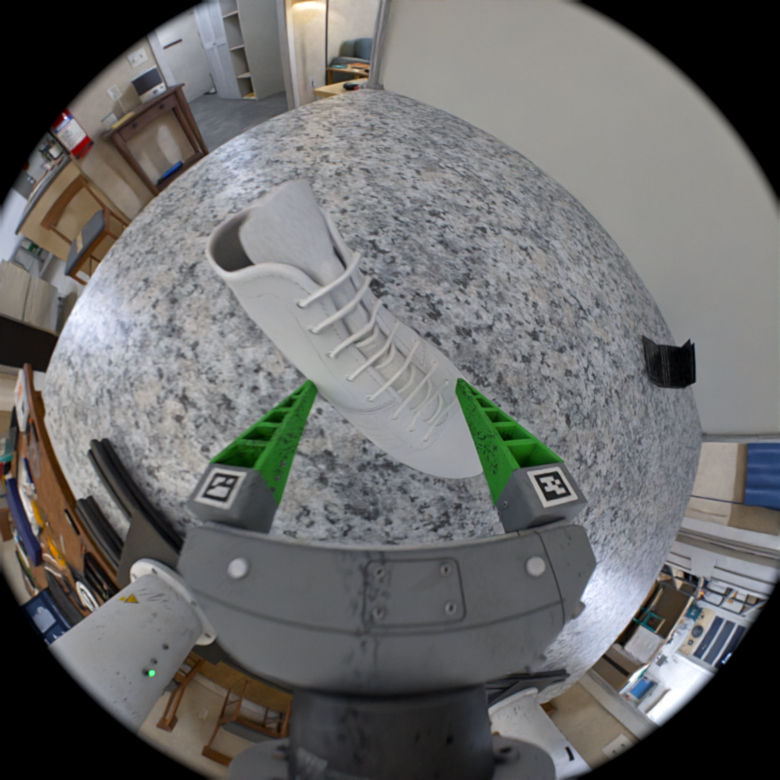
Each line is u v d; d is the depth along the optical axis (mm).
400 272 230
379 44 151
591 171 238
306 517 193
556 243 278
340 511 199
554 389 245
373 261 227
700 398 333
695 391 343
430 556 52
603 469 250
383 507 205
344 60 723
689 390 348
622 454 260
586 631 225
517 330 244
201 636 111
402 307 226
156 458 172
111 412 162
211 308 198
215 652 116
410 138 265
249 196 215
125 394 169
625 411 268
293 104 1055
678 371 269
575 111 148
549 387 244
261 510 76
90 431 150
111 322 169
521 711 113
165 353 184
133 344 176
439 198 251
